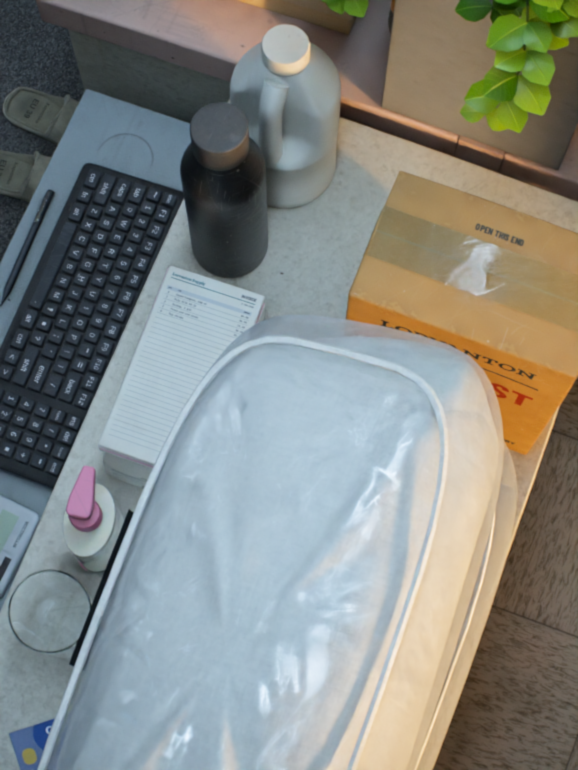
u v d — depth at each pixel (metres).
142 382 1.301
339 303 1.433
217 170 1.226
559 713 2.144
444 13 1.280
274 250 1.450
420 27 1.318
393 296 1.158
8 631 1.336
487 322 1.152
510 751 2.127
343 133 1.490
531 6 1.034
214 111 1.205
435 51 1.349
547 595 2.199
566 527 2.232
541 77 1.078
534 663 2.168
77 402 1.484
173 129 1.603
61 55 2.491
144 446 1.283
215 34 1.527
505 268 1.166
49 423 1.479
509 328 1.150
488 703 2.150
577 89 1.312
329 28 1.526
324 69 1.286
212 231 1.326
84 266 1.532
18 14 2.518
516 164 1.488
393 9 1.333
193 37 1.526
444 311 1.155
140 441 1.284
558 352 1.144
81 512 1.208
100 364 1.496
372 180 1.473
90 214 1.551
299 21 1.531
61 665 1.326
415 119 1.493
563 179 1.477
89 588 1.348
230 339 1.313
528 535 2.228
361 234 1.455
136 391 1.298
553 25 1.063
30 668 1.325
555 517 2.237
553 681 2.159
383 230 1.176
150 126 1.604
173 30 1.529
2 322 1.535
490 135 1.462
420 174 1.475
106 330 1.507
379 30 1.527
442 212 1.181
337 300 1.434
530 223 1.177
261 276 1.442
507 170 1.508
